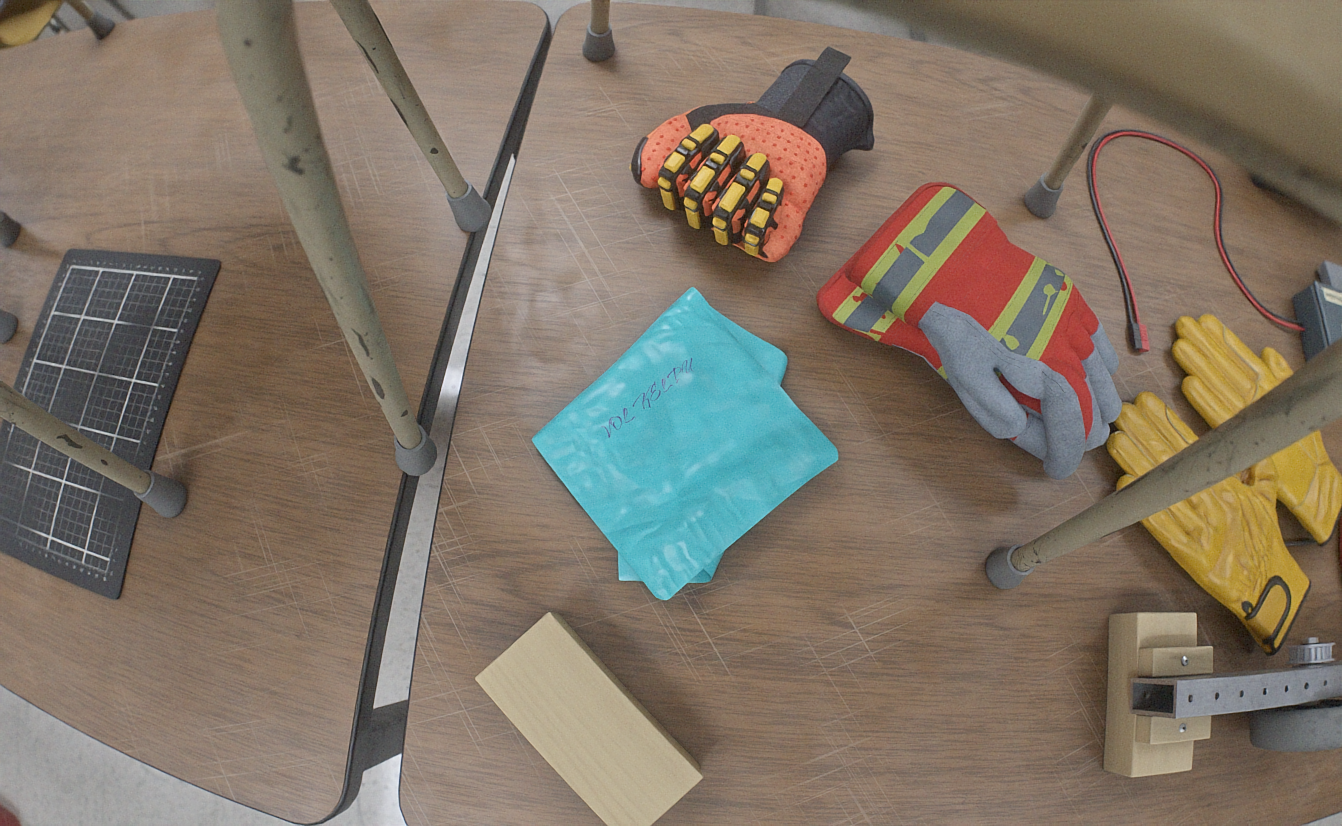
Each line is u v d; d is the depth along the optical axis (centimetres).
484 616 43.9
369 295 28.1
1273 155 10.0
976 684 44.0
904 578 46.0
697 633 44.3
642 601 44.8
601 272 51.9
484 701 42.2
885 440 49.0
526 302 50.9
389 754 53.7
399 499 46.1
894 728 42.9
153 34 59.7
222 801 99.5
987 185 56.7
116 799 96.4
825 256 53.3
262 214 52.4
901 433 49.2
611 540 45.1
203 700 40.5
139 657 40.9
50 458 44.5
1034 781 41.9
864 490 47.8
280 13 14.3
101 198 52.6
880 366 50.7
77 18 159.4
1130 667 41.7
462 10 60.4
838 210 54.7
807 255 53.3
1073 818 41.1
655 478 46.4
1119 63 7.4
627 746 38.4
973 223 43.5
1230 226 58.0
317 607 43.3
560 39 59.4
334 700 41.5
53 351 47.3
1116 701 42.5
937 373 50.8
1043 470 48.9
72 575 41.9
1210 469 22.5
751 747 42.2
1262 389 49.7
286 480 45.8
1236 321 54.4
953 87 60.2
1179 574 46.9
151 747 38.9
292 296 50.2
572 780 37.6
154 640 41.4
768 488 44.5
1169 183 58.9
